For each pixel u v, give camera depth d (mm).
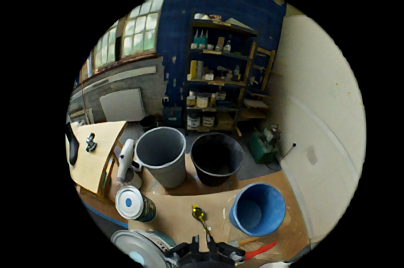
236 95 1806
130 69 1066
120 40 688
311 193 814
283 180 1269
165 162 679
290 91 1221
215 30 963
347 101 391
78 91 649
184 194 553
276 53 1280
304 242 461
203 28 918
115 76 988
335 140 592
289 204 980
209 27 908
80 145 333
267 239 221
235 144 620
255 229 237
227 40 1118
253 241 222
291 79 1149
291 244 517
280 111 1486
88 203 378
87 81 709
